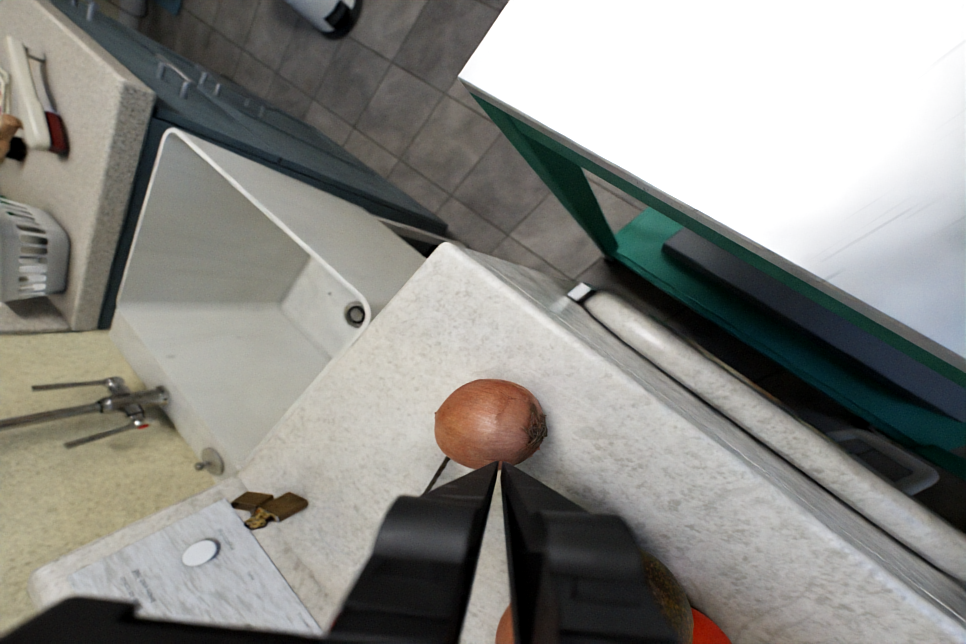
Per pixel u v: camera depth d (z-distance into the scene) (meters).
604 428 0.218
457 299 0.251
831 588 0.178
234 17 1.596
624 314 0.341
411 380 0.285
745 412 0.293
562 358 0.223
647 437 0.207
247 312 0.834
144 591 0.344
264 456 0.414
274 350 0.780
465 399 0.189
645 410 0.205
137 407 0.569
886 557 0.203
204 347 0.686
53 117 0.503
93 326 0.686
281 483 0.407
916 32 0.130
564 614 0.055
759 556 0.190
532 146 0.277
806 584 0.182
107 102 0.442
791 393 0.889
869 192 0.143
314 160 0.810
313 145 0.954
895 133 0.137
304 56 1.444
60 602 0.052
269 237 0.711
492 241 1.198
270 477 0.416
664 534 0.212
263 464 0.419
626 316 0.338
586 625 0.053
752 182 0.159
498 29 0.199
